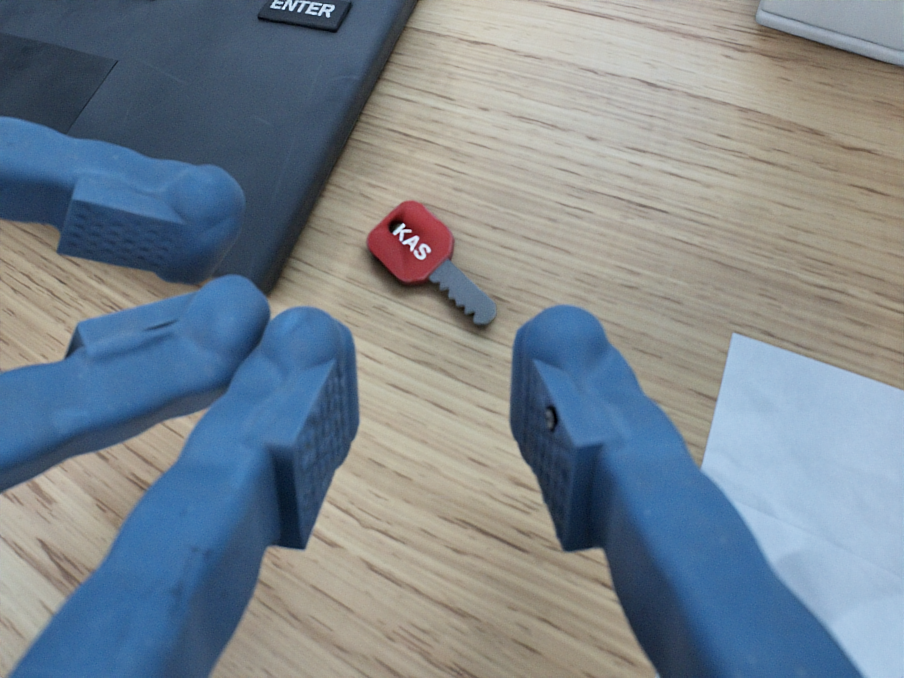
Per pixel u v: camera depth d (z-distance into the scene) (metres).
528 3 0.250
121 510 0.171
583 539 0.097
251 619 0.150
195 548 0.076
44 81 0.260
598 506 0.094
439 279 0.189
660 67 0.221
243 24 0.252
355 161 0.224
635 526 0.079
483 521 0.153
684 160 0.199
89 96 0.248
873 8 0.183
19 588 0.164
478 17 0.251
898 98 0.194
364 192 0.216
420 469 0.163
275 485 0.097
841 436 0.146
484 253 0.195
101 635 0.064
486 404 0.170
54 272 0.223
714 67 0.216
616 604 0.137
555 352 0.116
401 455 0.166
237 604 0.082
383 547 0.154
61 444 0.097
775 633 0.062
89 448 0.109
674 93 0.213
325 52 0.234
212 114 0.228
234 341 0.121
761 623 0.063
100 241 0.138
